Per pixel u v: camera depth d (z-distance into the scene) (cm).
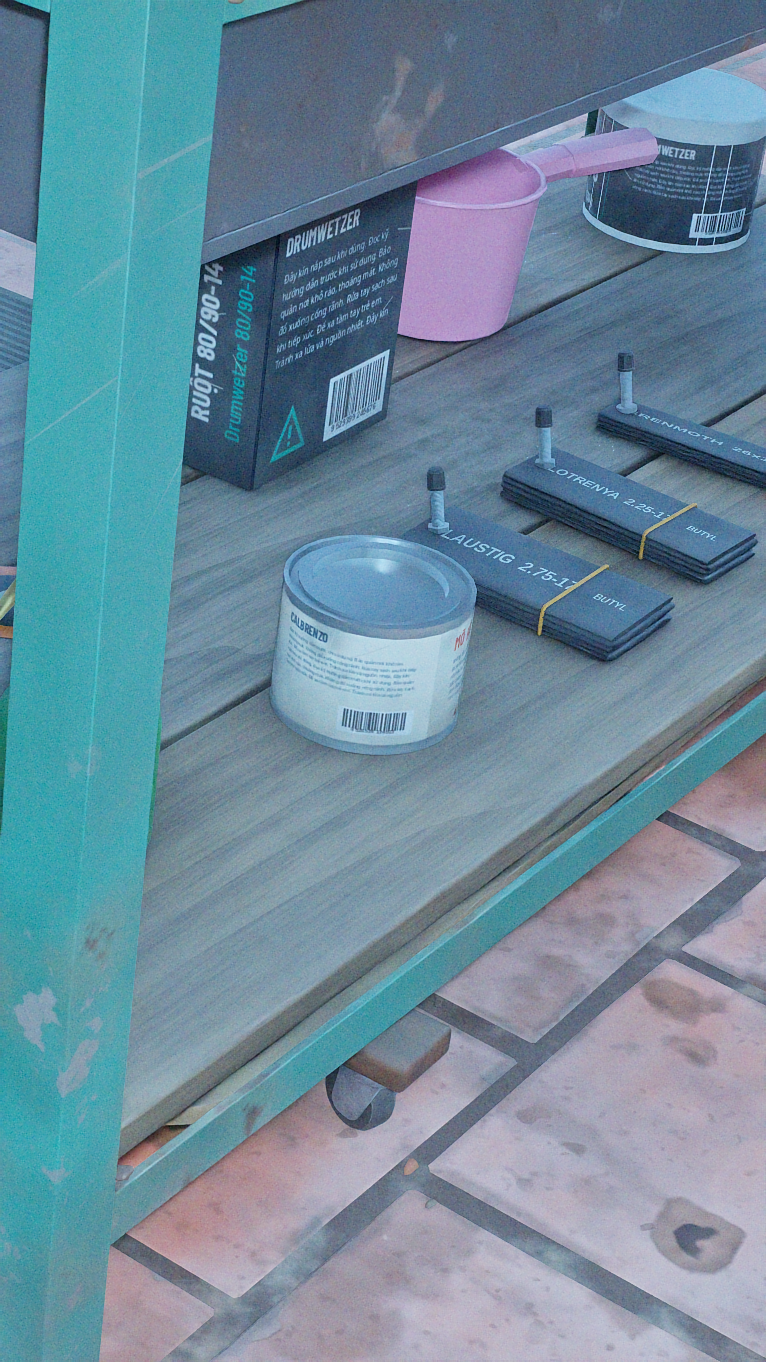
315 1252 140.5
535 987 161.8
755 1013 162.3
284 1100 125.6
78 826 102.3
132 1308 135.3
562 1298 139.5
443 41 111.5
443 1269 140.3
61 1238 112.9
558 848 142.0
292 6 101.8
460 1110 151.6
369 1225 142.5
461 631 142.7
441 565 146.4
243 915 130.1
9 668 146.8
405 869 135.0
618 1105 153.3
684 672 155.1
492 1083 153.9
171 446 97.2
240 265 161.6
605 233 212.6
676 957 166.5
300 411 169.0
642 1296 140.6
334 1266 139.5
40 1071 108.8
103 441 94.5
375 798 140.1
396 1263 140.2
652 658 156.0
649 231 210.3
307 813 138.2
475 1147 148.7
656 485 175.4
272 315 162.0
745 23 133.6
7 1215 113.4
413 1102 151.5
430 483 161.1
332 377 170.8
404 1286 138.9
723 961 166.3
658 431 179.3
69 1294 115.4
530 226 190.1
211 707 145.8
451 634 142.0
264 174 104.5
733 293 205.0
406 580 145.7
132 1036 121.3
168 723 143.9
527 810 140.9
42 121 100.9
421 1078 153.3
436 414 180.6
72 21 88.6
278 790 139.7
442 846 137.1
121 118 88.9
